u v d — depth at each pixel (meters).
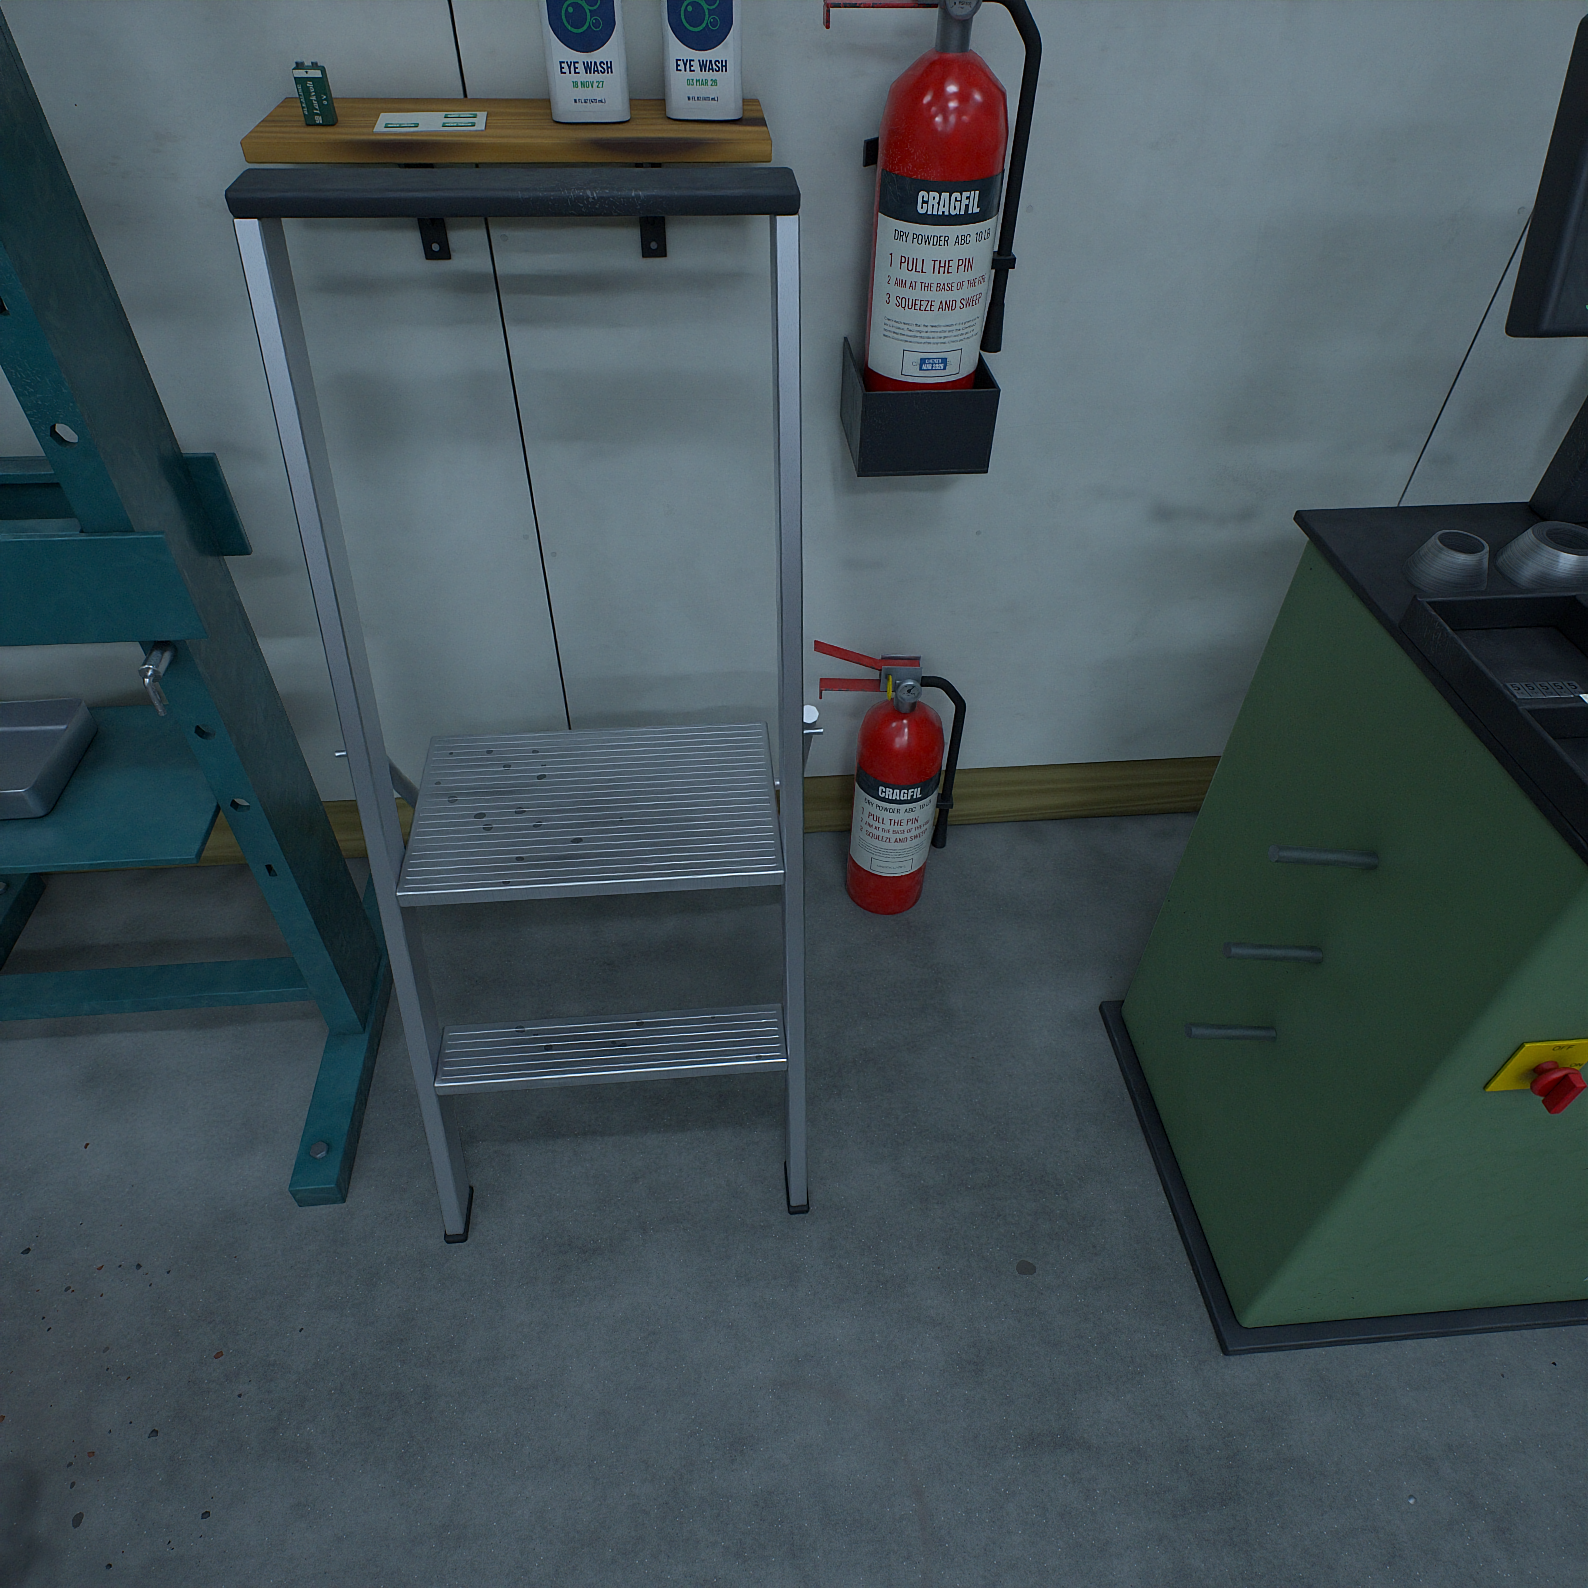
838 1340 1.299
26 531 0.976
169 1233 1.380
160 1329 1.297
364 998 1.549
